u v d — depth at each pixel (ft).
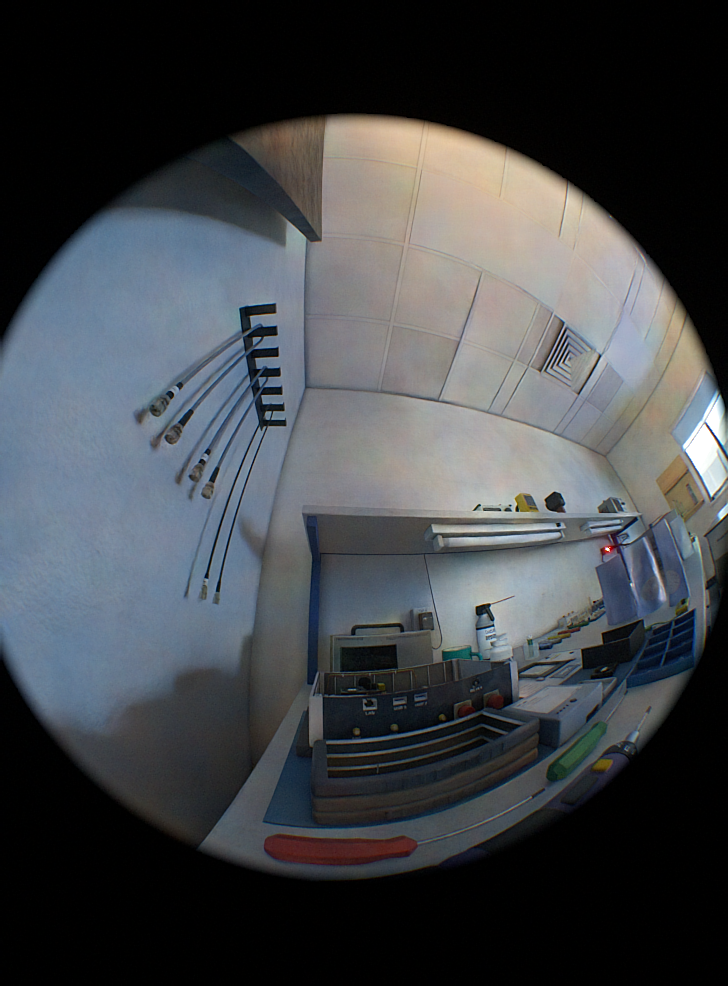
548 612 2.246
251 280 1.165
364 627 1.725
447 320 3.489
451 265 2.439
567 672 0.605
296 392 3.970
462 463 3.885
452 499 3.331
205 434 1.163
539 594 2.427
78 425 0.307
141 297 0.357
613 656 0.377
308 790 0.239
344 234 2.083
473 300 2.988
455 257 2.273
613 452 5.616
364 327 3.778
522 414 5.312
